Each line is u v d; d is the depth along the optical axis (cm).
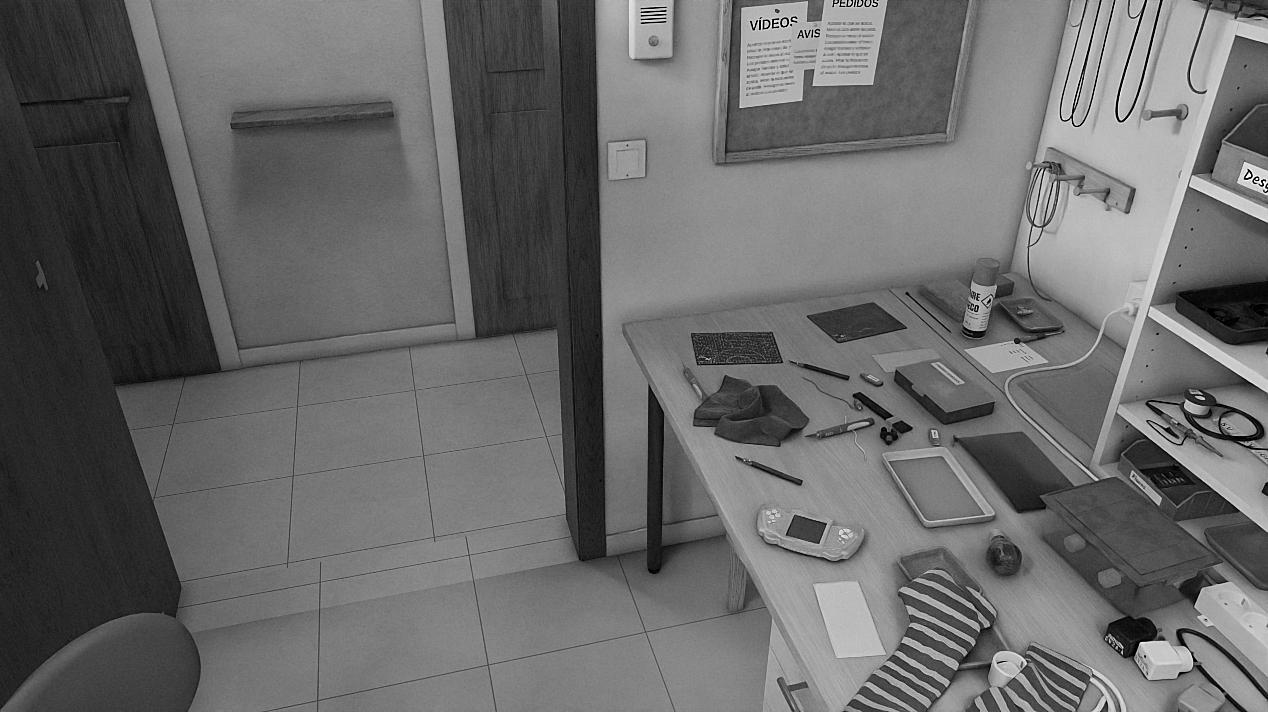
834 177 223.0
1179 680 134.3
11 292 165.7
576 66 193.0
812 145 215.1
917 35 209.0
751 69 202.6
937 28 209.4
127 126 297.0
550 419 320.8
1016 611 145.5
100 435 200.9
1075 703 129.8
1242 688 133.1
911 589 143.7
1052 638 140.9
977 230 241.9
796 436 184.8
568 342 229.3
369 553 264.4
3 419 155.5
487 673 228.5
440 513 279.0
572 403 236.1
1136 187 204.9
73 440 185.1
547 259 357.8
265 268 333.8
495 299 361.1
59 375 182.5
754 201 220.5
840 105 212.5
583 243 213.3
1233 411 164.0
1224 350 144.1
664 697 222.5
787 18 199.0
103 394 211.9
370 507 281.3
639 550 265.2
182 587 253.0
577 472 246.6
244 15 292.3
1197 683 133.8
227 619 243.3
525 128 330.4
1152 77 196.7
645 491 256.1
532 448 306.7
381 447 307.0
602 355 230.6
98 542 191.0
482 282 356.1
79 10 277.6
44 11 275.4
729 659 232.3
